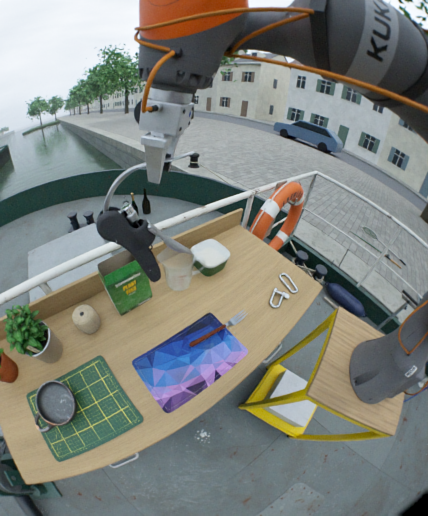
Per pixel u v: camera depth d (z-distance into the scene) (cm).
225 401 97.3
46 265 146.3
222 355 47.8
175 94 18.7
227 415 90.0
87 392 35.8
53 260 151.7
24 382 32.1
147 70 15.5
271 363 107.2
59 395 32.1
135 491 44.3
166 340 50.4
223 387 41.1
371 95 10.5
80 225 221.2
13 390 28.7
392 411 23.8
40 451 18.3
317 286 66.7
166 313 57.1
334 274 162.8
